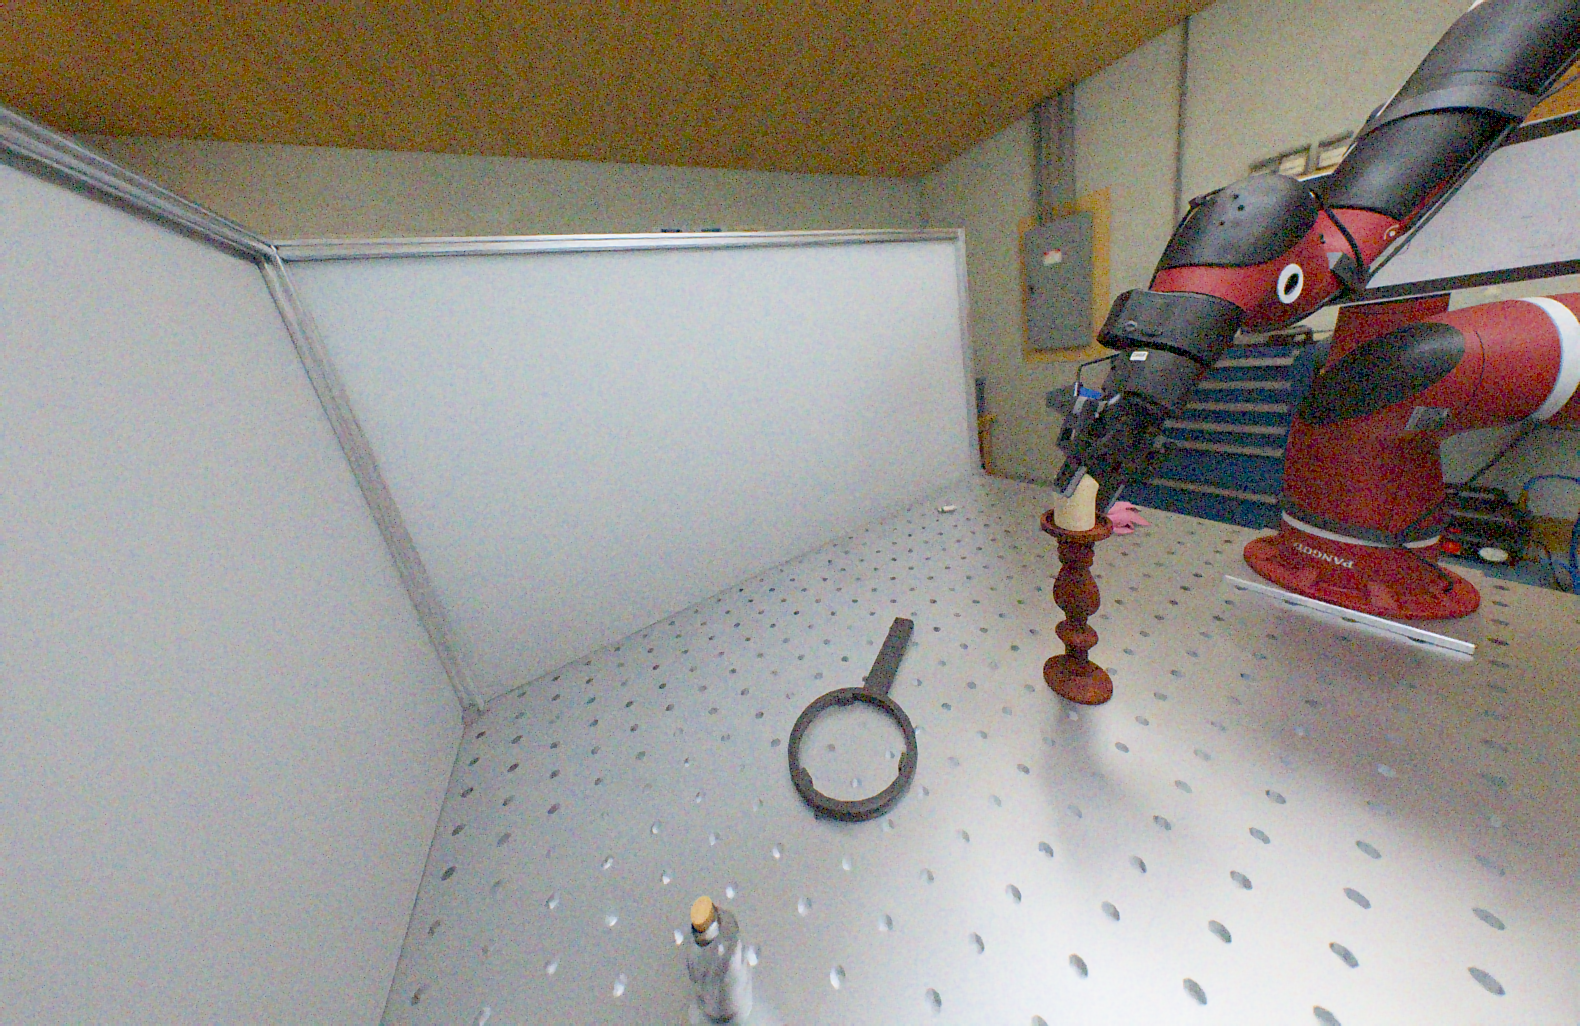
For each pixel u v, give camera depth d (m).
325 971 0.304
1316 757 0.402
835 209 2.974
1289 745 0.416
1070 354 2.673
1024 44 1.856
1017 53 1.912
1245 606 0.597
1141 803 0.391
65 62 1.178
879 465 1.065
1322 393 0.515
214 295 0.402
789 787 0.460
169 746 0.253
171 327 0.345
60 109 1.326
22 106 1.292
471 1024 0.326
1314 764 0.397
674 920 0.366
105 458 0.267
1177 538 0.782
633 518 0.759
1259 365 1.627
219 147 1.585
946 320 1.131
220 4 1.097
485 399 0.624
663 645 0.735
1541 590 0.539
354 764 0.392
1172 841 0.360
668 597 0.812
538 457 0.669
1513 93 0.356
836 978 0.324
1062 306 2.553
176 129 1.490
